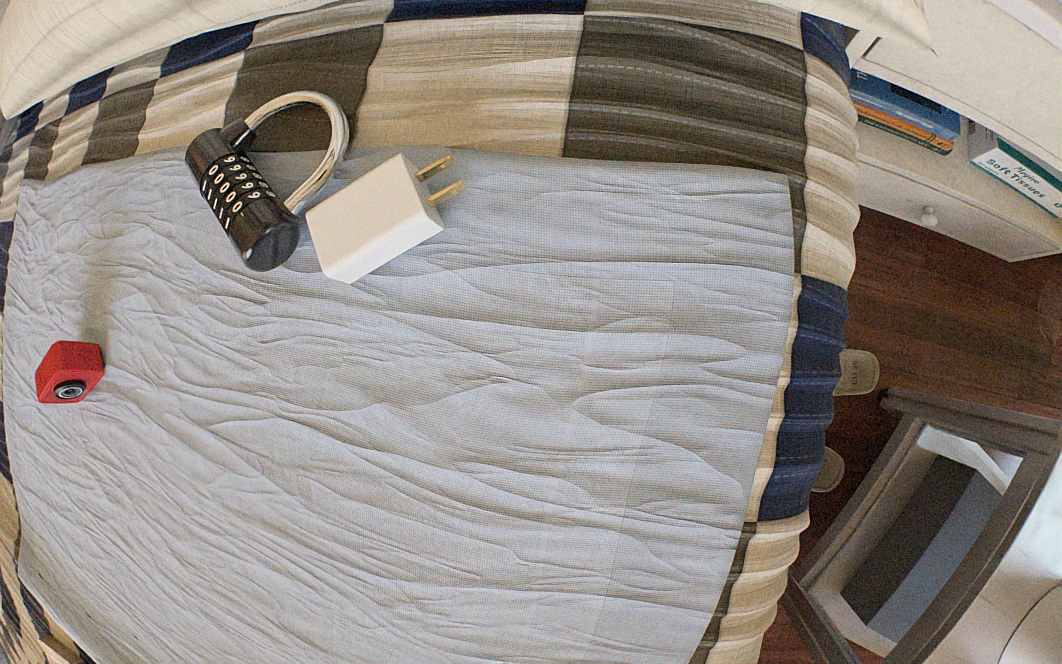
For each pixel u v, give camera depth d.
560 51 0.186
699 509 0.172
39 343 0.252
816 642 0.436
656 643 0.173
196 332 0.212
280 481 0.202
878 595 0.458
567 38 0.187
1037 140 0.261
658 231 0.176
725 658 0.176
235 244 0.172
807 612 0.493
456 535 0.188
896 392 0.622
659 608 0.173
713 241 0.173
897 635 0.428
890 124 0.433
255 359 0.204
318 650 0.199
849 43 0.292
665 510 0.174
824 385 0.178
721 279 0.172
